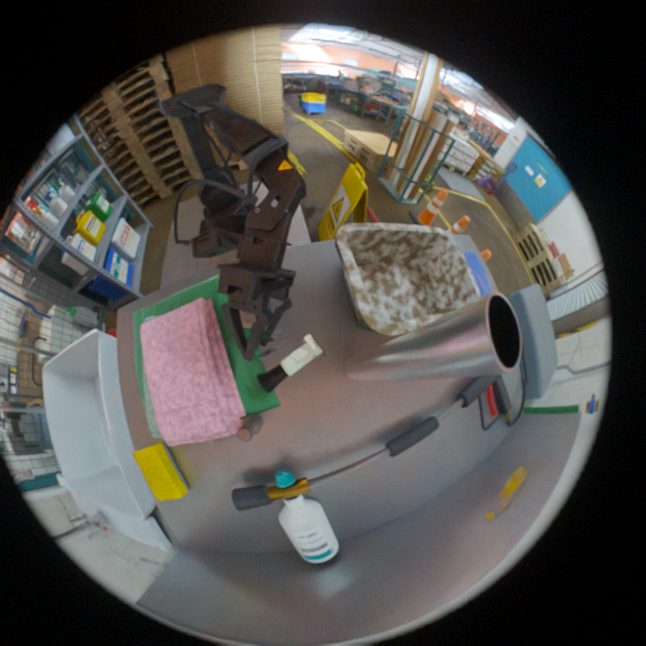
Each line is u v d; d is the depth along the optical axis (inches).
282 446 10.70
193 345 10.74
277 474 8.99
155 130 28.75
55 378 13.09
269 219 6.81
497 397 10.34
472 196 67.07
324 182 59.33
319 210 55.38
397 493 9.73
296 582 5.04
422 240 10.96
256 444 10.71
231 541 8.71
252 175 5.23
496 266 53.98
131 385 11.28
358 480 10.13
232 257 19.50
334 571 5.64
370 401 11.28
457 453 10.15
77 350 12.69
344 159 64.80
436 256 11.97
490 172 55.14
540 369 9.53
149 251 52.89
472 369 2.66
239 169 62.32
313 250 13.51
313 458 10.53
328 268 13.18
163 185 53.33
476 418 10.70
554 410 5.41
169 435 9.57
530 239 50.92
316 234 52.96
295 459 10.52
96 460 15.90
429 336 3.86
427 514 7.95
